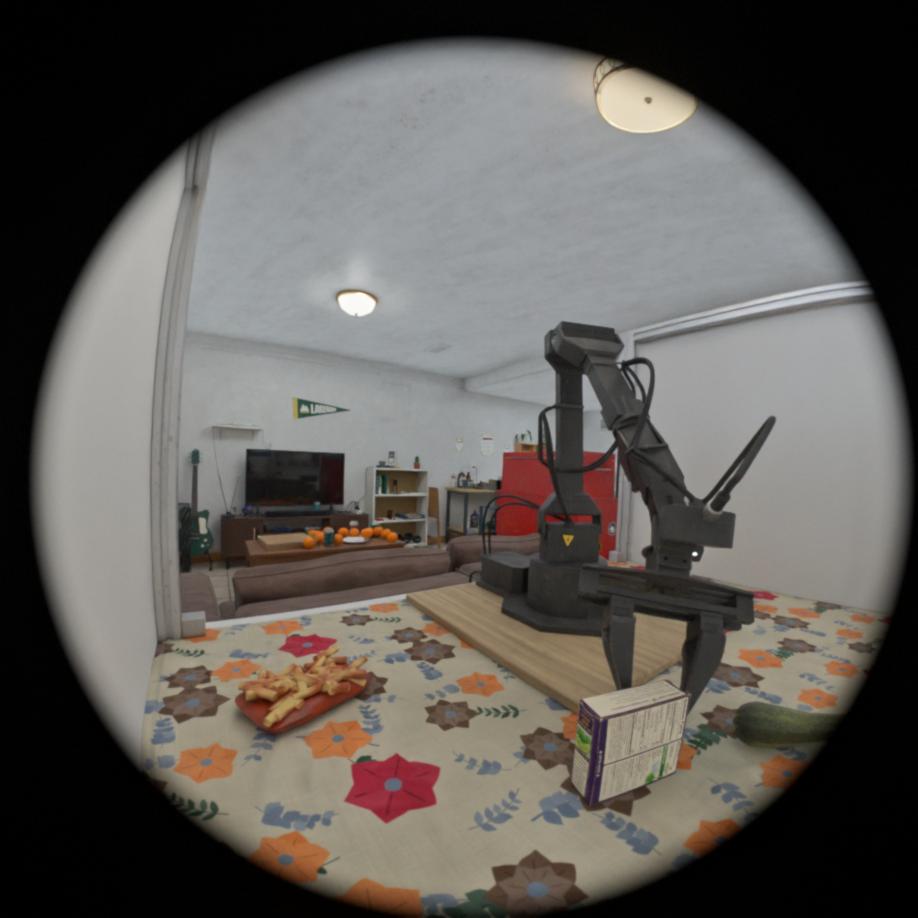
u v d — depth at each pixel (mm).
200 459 3493
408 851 205
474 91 1047
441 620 565
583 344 535
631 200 1542
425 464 4892
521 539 1720
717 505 242
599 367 513
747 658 463
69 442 161
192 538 3250
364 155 1344
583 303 2664
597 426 6355
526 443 5656
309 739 304
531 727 338
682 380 921
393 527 4663
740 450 811
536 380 4430
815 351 682
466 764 288
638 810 238
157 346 428
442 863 198
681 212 1577
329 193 1568
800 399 710
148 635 379
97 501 215
